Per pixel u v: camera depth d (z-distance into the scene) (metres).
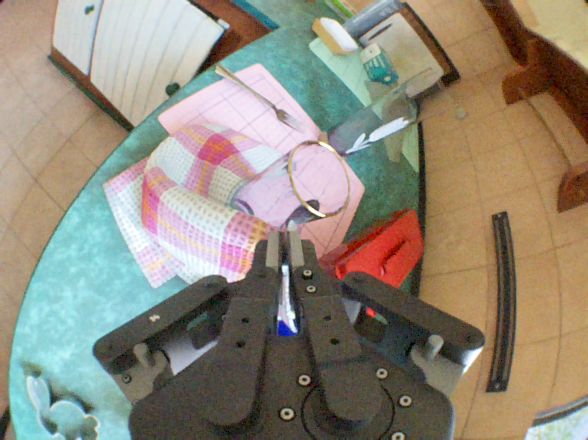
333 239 0.374
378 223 0.420
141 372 0.055
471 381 0.280
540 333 0.218
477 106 0.640
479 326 0.336
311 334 0.061
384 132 0.330
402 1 0.611
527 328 0.248
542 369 0.173
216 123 0.292
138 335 0.061
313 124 0.413
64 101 0.750
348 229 0.407
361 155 0.493
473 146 0.584
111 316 0.173
